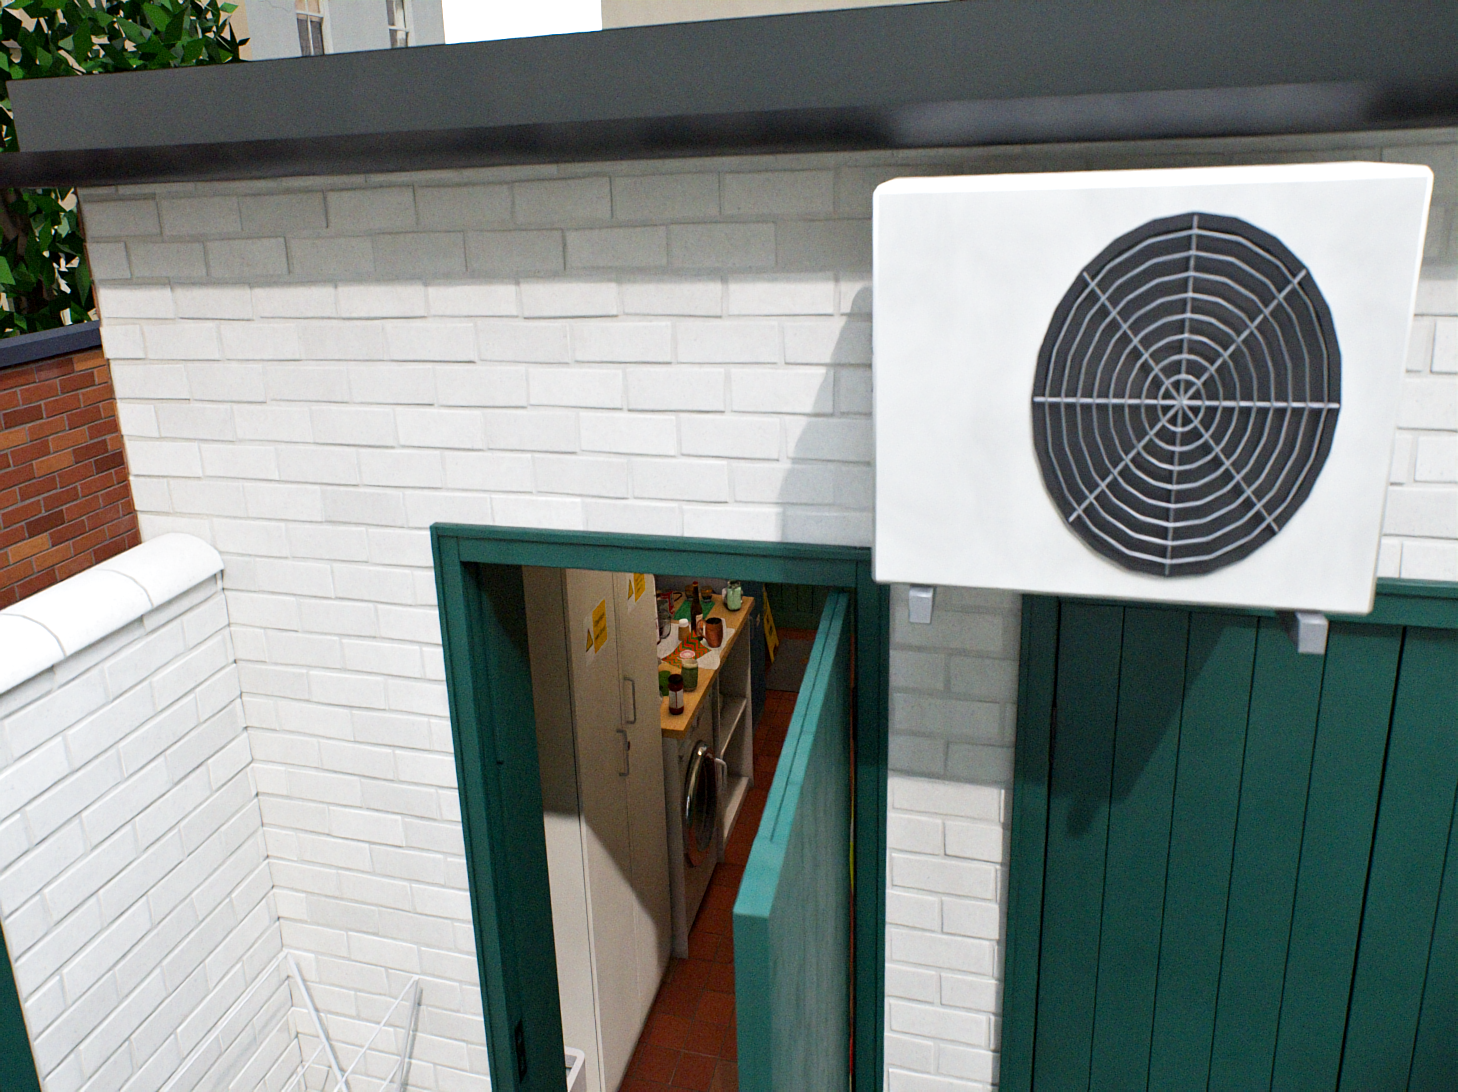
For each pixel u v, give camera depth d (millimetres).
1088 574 1463
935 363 1447
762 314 1909
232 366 2260
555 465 2105
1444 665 1738
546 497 2133
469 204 2012
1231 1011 2002
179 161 1958
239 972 2519
